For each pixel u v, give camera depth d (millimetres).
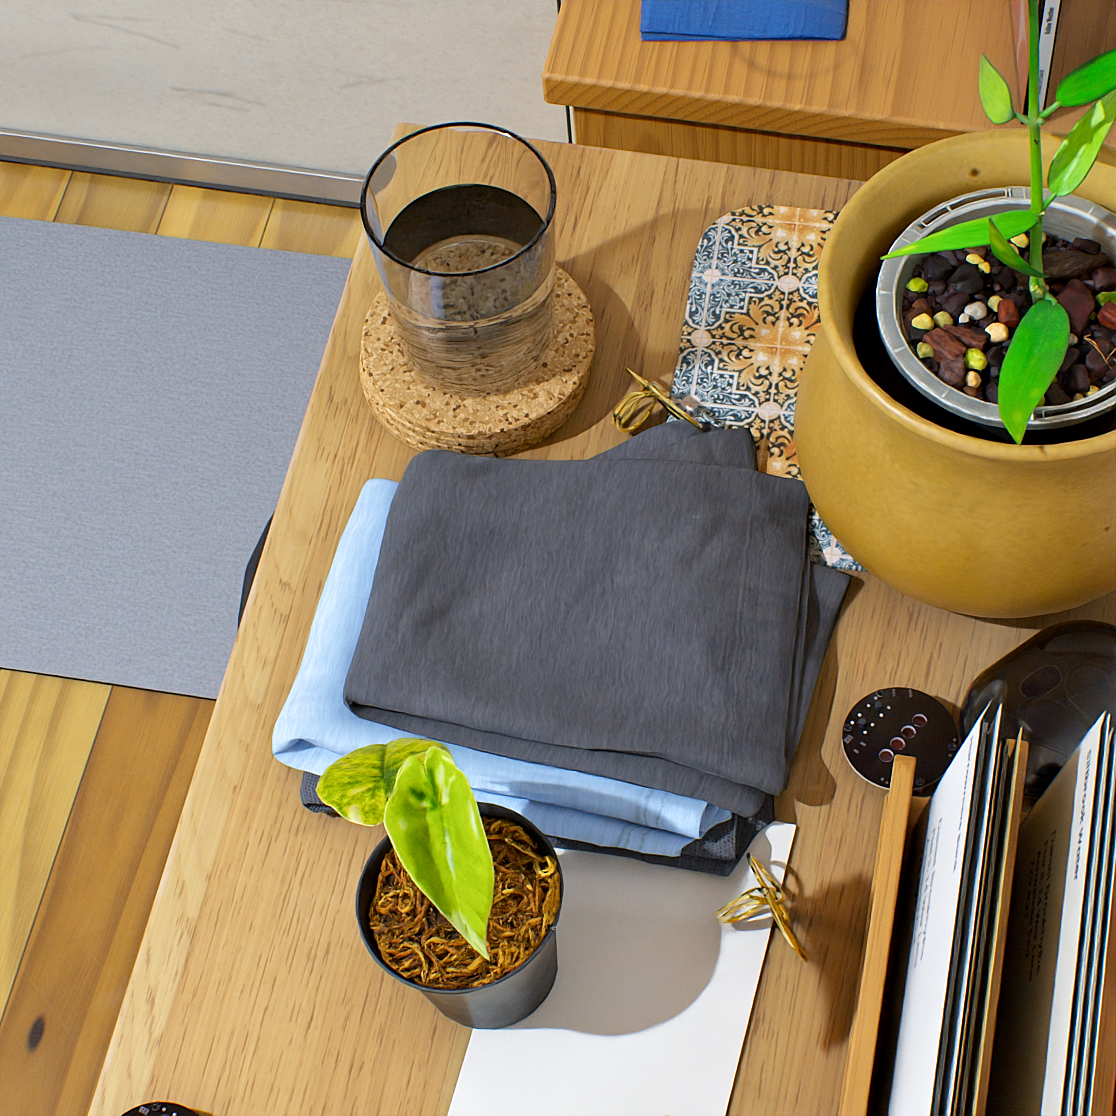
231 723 1070
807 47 1259
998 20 1261
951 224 1058
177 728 2041
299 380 2193
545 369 1121
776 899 1007
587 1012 997
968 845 903
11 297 2253
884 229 1035
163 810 2006
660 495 1091
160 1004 1011
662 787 1016
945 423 1026
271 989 1011
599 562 1070
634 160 1205
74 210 2304
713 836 1013
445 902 859
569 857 1030
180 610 2088
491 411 1112
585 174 1203
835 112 1240
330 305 2230
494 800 1023
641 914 1016
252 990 1012
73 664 2070
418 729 1032
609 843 1008
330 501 1121
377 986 1009
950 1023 877
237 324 2225
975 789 914
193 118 2230
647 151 1305
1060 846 932
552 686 1041
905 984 944
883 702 1047
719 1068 983
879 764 1033
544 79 1262
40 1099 1895
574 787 1015
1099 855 898
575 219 1190
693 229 1183
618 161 1205
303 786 1038
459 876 861
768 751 1025
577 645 1051
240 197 2301
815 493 1060
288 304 2233
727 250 1174
